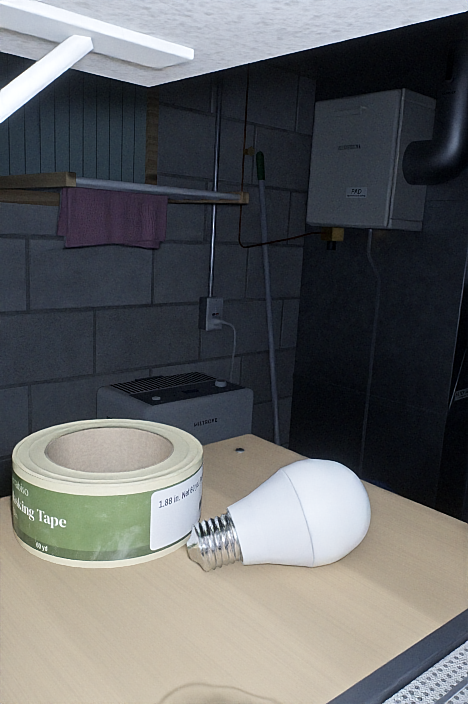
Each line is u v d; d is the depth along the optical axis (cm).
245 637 27.6
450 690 19.4
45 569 32.1
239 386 175.8
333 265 208.0
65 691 23.9
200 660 26.0
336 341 210.2
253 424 231.9
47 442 37.6
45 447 40.1
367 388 202.3
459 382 183.4
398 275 189.3
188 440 39.2
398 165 167.3
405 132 166.7
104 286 176.8
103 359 181.2
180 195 142.5
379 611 30.1
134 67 26.0
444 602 31.2
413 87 179.3
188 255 195.5
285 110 212.6
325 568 33.7
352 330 204.6
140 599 30.0
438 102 159.8
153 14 19.3
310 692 24.5
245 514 32.1
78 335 174.0
